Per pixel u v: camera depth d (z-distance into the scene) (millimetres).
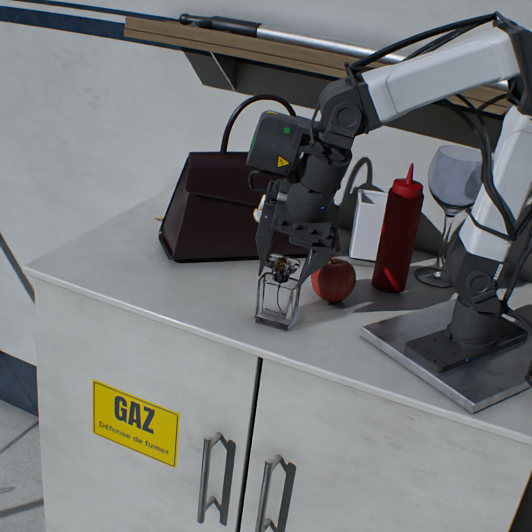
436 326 1167
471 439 1019
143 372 1212
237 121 1516
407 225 1231
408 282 1326
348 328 1166
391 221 1236
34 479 1842
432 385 1048
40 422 1359
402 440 1063
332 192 1025
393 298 1268
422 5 1295
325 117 956
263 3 1409
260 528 1171
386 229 1247
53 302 1240
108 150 1663
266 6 1409
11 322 1975
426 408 1014
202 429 1204
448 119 1348
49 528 1467
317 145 989
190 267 1285
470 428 1014
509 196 1008
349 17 1355
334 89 966
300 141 986
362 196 1378
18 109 1726
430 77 943
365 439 1087
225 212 1280
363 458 1100
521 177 997
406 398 1022
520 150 980
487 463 1021
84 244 1316
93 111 1644
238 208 1286
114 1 1531
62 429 1340
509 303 1298
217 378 1156
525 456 995
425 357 1065
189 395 1190
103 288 1189
